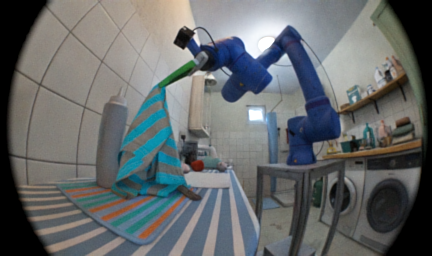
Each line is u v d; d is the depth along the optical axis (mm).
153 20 457
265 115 2960
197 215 133
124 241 54
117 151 179
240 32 1371
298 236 328
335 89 1391
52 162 99
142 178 196
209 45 328
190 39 314
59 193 58
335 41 1056
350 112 1112
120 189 136
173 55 784
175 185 210
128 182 165
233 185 306
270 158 2553
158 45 566
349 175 725
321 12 741
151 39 483
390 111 425
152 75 552
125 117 204
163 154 216
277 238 907
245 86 448
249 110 2990
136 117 208
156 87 248
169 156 233
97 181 143
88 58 188
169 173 212
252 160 2665
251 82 405
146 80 506
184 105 1088
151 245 61
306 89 547
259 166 766
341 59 1108
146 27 421
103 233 51
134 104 437
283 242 598
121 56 321
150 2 376
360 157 621
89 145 224
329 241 351
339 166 456
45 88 78
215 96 3076
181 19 817
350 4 388
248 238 83
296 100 2770
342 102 1267
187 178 373
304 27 1063
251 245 73
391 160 260
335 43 1090
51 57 72
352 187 627
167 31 633
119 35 279
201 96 1270
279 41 648
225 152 2748
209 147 758
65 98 141
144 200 148
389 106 434
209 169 699
